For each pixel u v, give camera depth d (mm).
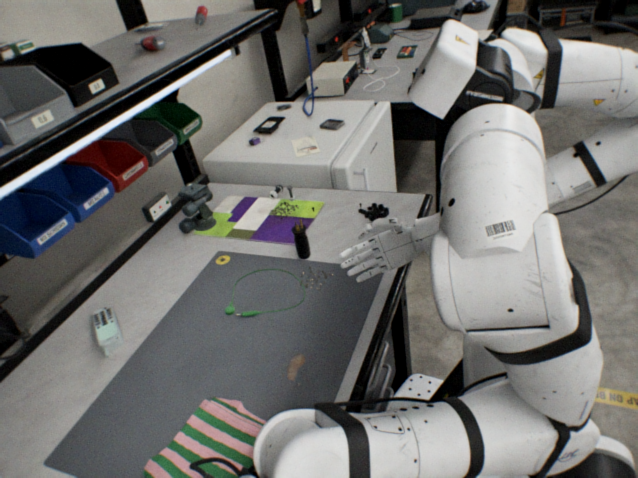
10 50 893
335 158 1510
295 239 1120
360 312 973
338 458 432
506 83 490
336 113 1784
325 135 1634
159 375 922
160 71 817
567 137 3035
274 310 1019
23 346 946
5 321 952
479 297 384
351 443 438
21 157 595
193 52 895
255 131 1718
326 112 1809
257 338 960
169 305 1092
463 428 497
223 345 959
